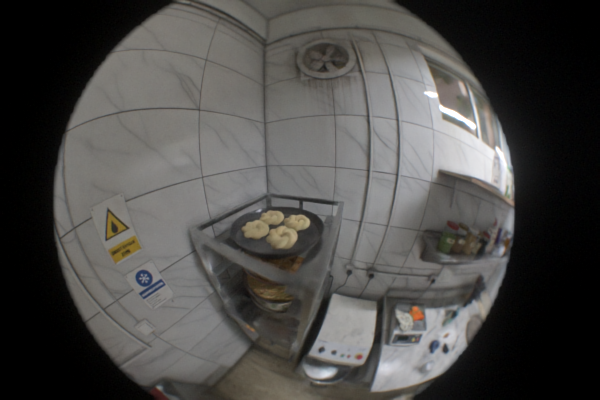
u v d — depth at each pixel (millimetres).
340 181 703
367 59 338
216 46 280
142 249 273
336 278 919
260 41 464
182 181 417
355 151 610
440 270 440
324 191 768
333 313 721
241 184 719
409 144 441
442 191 386
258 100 687
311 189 803
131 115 158
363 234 724
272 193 869
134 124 183
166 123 294
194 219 488
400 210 570
